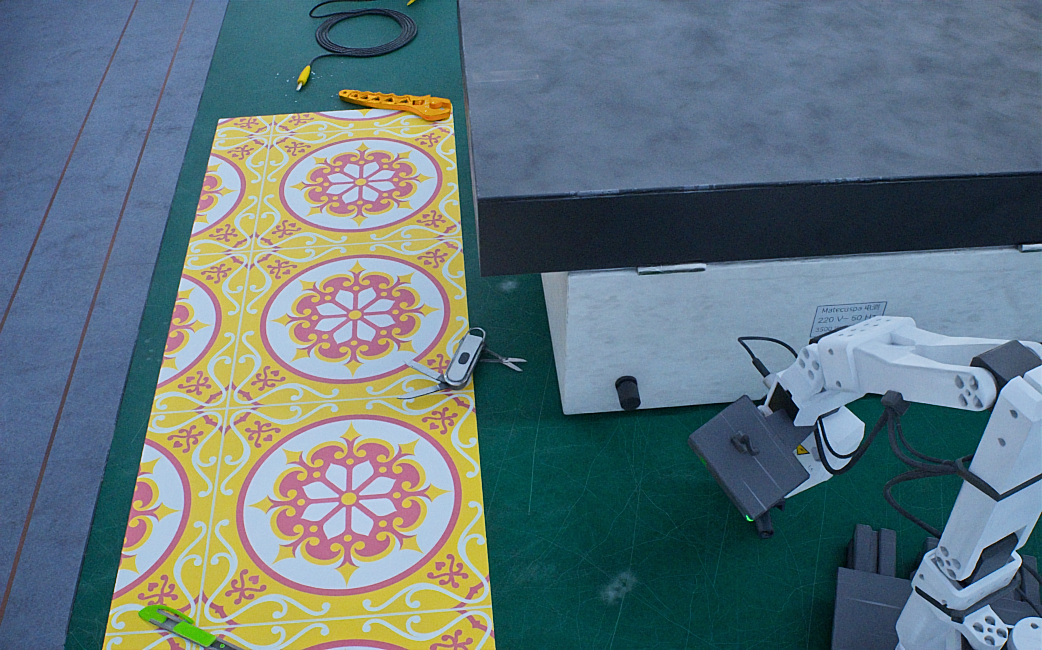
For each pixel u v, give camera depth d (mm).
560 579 743
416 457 822
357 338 920
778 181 697
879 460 824
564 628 714
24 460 1827
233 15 1378
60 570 1659
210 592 729
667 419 855
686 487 804
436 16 1373
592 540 768
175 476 804
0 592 1626
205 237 1023
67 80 2812
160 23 3057
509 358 901
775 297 773
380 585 736
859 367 588
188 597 725
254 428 842
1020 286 794
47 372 1988
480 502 791
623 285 748
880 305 791
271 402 863
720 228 719
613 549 762
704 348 804
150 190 2429
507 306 953
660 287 753
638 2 890
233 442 831
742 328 793
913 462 535
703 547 764
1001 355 507
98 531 766
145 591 728
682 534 772
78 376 1981
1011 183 718
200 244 1015
